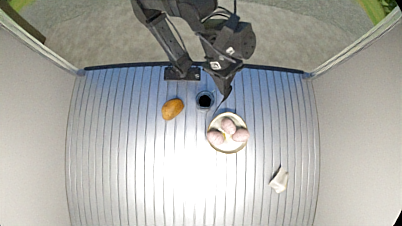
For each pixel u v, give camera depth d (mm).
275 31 1807
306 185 601
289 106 689
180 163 629
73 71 650
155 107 680
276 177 587
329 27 1923
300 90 709
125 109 677
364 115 369
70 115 666
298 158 633
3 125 248
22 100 354
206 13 244
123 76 713
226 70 349
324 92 624
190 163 629
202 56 1688
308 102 695
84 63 1676
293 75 734
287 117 676
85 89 698
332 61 520
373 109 321
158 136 652
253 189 615
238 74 720
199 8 226
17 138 321
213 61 340
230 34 233
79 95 690
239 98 693
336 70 524
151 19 407
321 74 625
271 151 642
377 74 288
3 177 202
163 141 648
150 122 665
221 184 610
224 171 623
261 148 645
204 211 593
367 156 331
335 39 1863
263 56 1706
